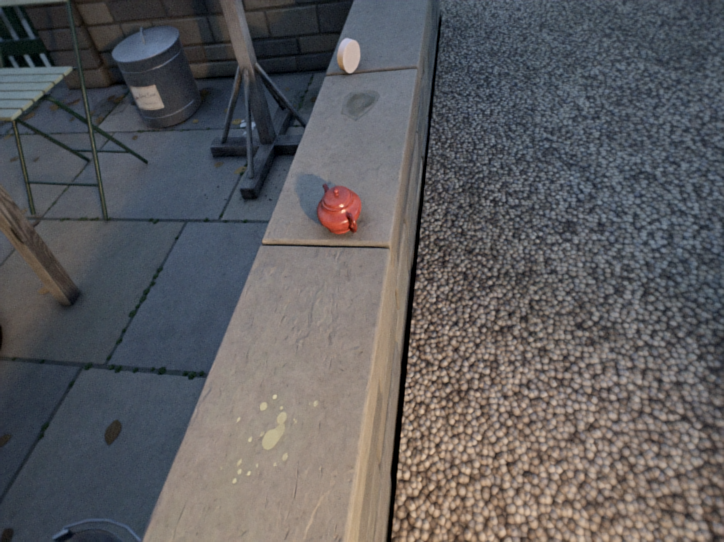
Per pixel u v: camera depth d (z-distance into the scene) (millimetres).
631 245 1266
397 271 1040
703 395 990
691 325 1093
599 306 1163
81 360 1483
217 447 577
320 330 662
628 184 1412
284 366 634
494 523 901
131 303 1608
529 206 1426
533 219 1388
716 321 1089
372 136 958
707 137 1481
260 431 580
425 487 961
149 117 2355
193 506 537
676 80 1696
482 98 1856
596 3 2178
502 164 1575
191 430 598
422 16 1284
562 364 1082
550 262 1275
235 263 1646
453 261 1337
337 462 538
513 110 1764
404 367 1244
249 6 2371
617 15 2071
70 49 2708
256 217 1792
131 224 1901
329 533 493
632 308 1145
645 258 1231
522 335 1146
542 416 1014
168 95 2293
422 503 943
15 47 2806
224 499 535
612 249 1268
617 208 1358
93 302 1644
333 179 887
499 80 1917
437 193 1540
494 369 1101
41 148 2446
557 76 1855
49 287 1600
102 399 1374
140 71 2200
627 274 1209
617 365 1060
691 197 1337
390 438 956
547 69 1902
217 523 520
